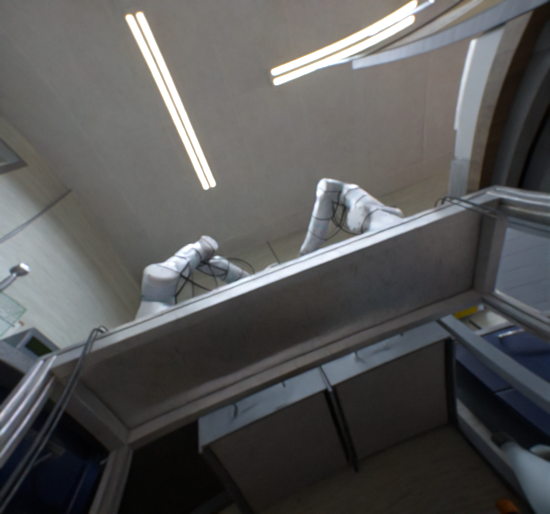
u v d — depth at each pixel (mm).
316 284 819
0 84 2258
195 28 2309
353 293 871
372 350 1057
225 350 848
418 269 890
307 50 2549
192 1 2254
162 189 2764
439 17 1305
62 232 2223
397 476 1329
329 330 920
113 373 783
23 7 2151
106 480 807
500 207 791
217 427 995
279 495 1246
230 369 888
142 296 1097
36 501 758
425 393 1181
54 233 2132
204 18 2300
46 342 1067
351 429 1173
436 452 1361
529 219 629
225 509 1415
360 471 1366
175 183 2767
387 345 1057
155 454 1162
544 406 863
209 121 2600
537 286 1827
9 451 591
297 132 2831
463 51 2911
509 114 851
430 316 947
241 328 825
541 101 815
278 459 1137
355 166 3149
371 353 1049
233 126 2665
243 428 978
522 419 1164
